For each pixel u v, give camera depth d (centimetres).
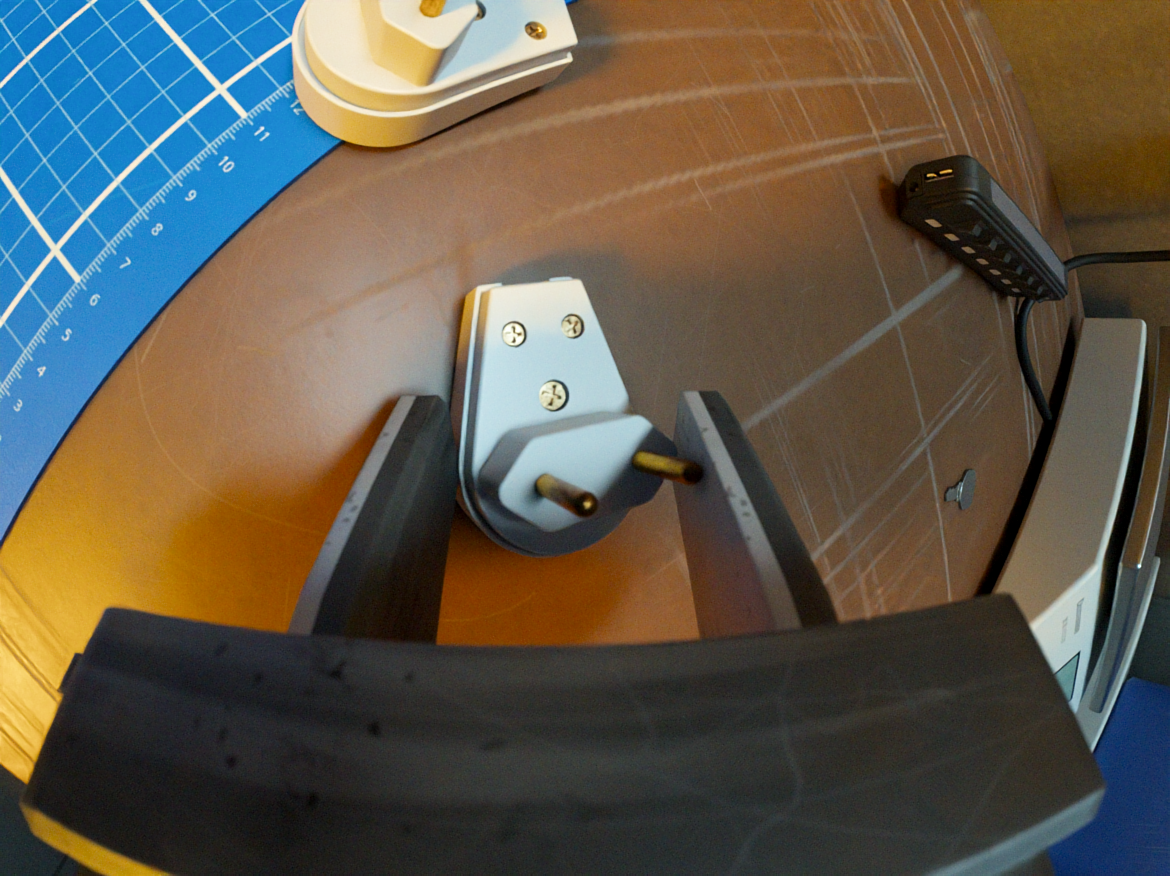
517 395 9.9
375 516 6.5
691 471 8.0
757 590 5.7
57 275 6.9
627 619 14.3
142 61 6.8
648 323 13.5
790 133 15.1
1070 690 28.7
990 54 23.8
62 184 6.5
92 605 8.0
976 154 22.0
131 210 7.5
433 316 11.0
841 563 18.7
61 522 7.6
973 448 23.5
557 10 8.8
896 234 18.3
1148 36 15.2
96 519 8.0
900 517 20.4
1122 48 17.6
